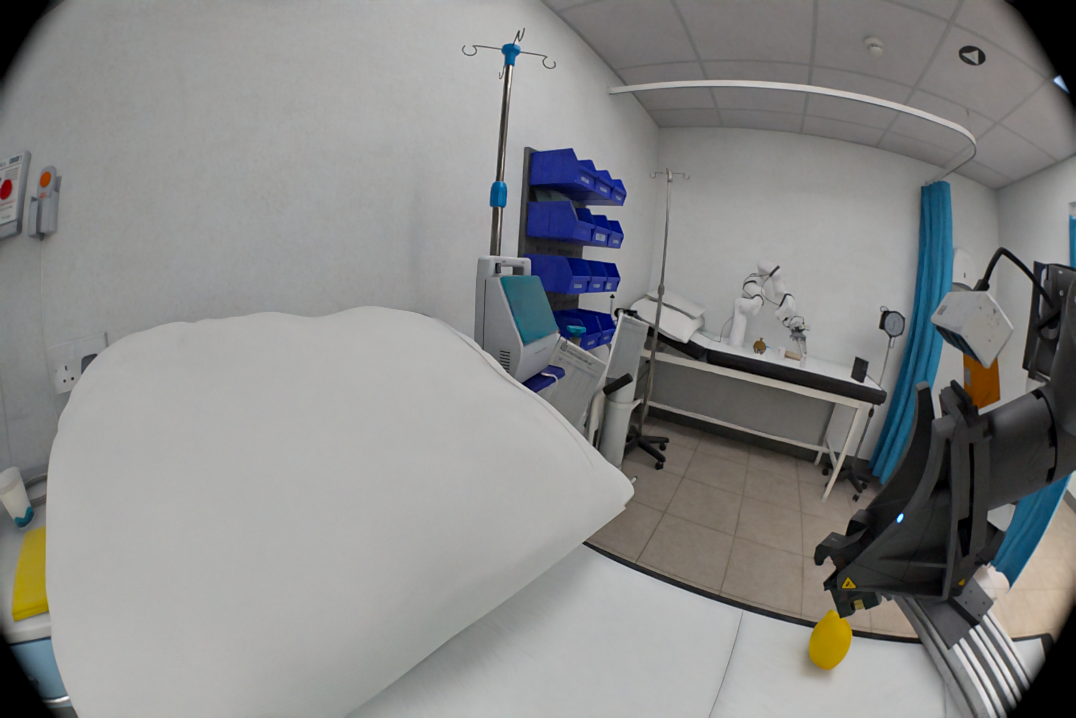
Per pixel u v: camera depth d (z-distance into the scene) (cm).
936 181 92.7
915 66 42.6
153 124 26.8
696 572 117.7
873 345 159.2
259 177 50.5
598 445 193.1
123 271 31.1
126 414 12.3
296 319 32.8
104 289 28.1
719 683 22.3
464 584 18.9
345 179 66.9
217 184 43.5
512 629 31.3
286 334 27.9
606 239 131.2
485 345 70.3
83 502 6.9
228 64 34.1
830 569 100.9
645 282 246.7
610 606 35.3
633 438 211.3
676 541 137.4
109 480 8.9
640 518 154.8
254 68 39.2
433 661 25.8
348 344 31.6
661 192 235.6
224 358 21.8
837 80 88.0
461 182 95.2
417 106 75.3
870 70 66.2
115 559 6.6
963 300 7.5
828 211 163.8
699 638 29.0
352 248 73.6
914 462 12.4
